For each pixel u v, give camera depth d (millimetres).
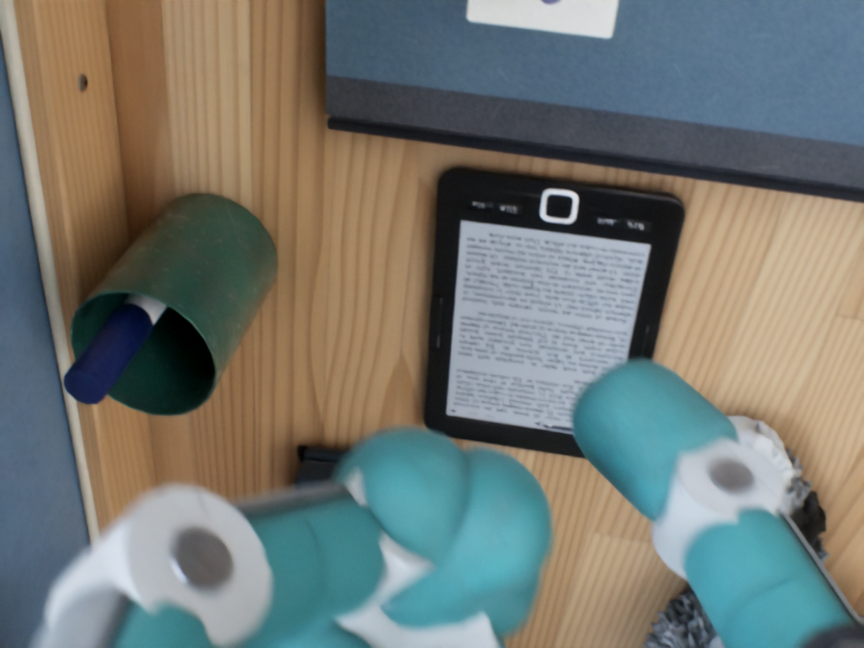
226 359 439
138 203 498
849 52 365
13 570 484
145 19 437
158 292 412
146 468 601
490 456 128
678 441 141
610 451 148
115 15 438
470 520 122
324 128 452
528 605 133
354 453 127
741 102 385
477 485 124
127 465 568
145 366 474
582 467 548
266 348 540
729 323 473
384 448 124
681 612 574
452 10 385
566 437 525
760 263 451
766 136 391
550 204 444
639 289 464
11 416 454
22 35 386
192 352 490
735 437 147
